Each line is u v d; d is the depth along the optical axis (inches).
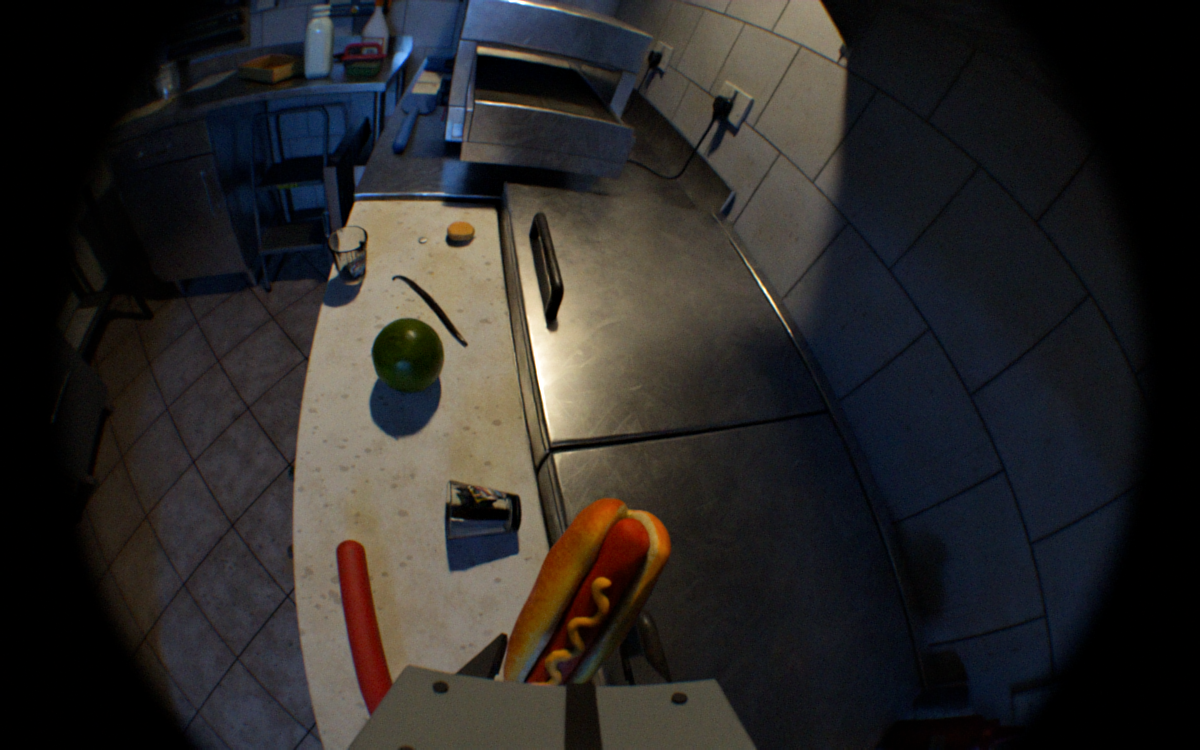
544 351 15.16
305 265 55.06
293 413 42.04
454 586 10.83
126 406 28.56
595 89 26.93
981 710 8.00
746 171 26.02
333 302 14.90
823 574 13.37
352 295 15.46
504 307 18.02
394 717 3.19
